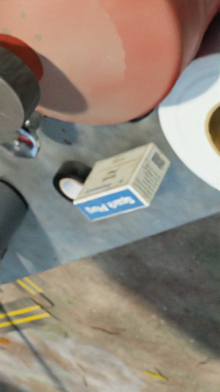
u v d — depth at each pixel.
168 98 0.531
